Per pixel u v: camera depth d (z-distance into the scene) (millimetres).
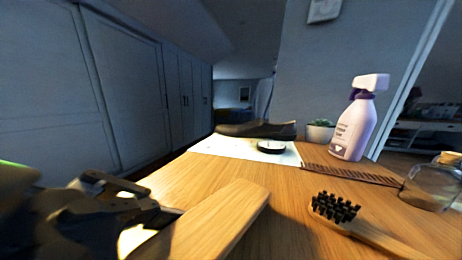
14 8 724
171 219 122
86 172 107
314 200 160
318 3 452
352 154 306
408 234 143
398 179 246
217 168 274
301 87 561
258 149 368
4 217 56
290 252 124
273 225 151
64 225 65
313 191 209
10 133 767
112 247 69
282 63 555
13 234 54
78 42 972
